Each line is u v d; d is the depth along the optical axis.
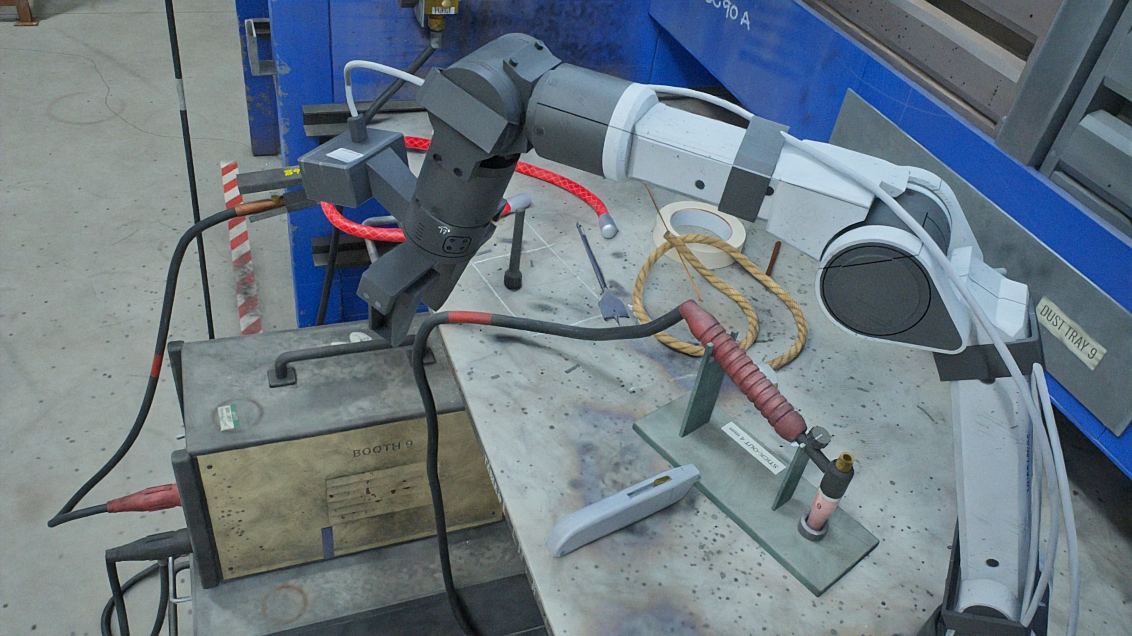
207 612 1.246
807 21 0.981
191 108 3.013
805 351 0.977
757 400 0.748
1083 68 0.686
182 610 1.605
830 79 0.957
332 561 1.336
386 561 1.349
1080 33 0.678
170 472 1.837
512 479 0.782
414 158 1.187
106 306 2.199
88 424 1.906
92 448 1.858
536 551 0.727
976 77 0.793
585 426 0.844
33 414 1.907
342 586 1.306
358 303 1.506
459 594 1.322
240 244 2.463
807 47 0.987
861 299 0.454
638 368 0.918
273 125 2.779
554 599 0.694
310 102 1.241
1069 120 0.710
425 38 1.243
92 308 2.187
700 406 0.820
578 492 0.780
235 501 1.173
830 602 0.726
